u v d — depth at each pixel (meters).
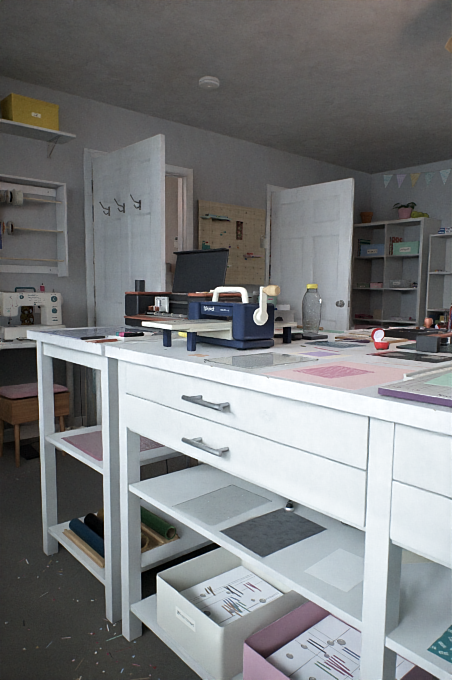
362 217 5.769
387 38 2.758
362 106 3.788
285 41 2.802
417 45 2.834
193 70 3.187
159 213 3.174
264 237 4.915
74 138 3.643
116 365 1.554
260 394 1.032
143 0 2.413
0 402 3.072
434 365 1.141
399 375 1.002
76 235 3.718
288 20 2.582
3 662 1.458
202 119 4.113
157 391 1.327
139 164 3.314
